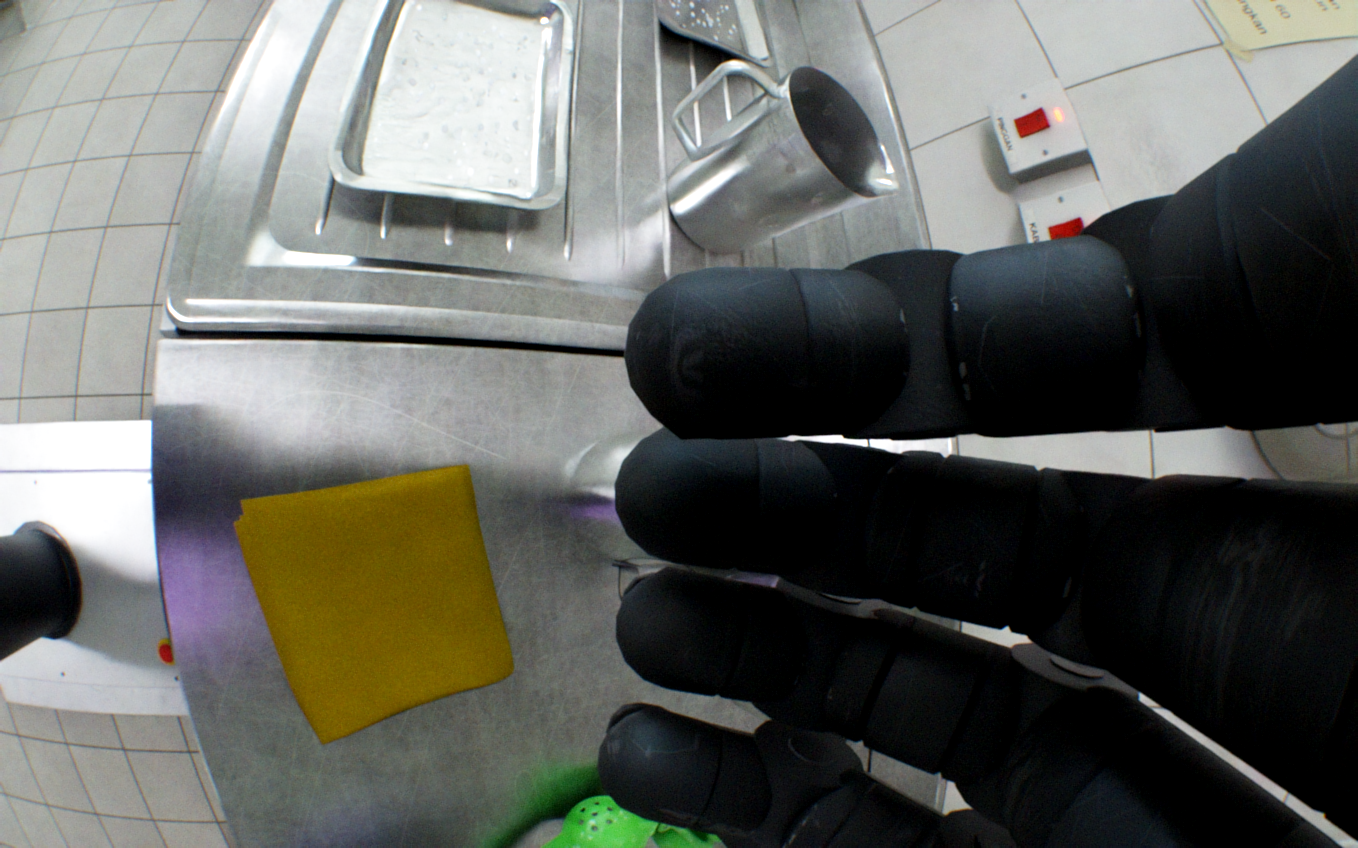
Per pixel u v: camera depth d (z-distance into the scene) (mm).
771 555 80
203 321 205
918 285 55
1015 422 52
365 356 269
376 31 248
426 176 296
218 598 201
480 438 311
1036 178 390
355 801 227
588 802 300
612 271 386
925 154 492
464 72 311
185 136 687
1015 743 62
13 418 418
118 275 617
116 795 445
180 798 571
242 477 219
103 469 470
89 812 360
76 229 515
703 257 443
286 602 216
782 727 100
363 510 249
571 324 355
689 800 80
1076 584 57
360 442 265
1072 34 320
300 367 244
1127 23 267
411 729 260
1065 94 325
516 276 336
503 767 292
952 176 469
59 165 432
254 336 238
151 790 523
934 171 486
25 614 240
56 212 459
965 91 438
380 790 239
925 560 70
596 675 342
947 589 68
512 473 322
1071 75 337
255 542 212
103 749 464
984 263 51
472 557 286
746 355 53
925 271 55
